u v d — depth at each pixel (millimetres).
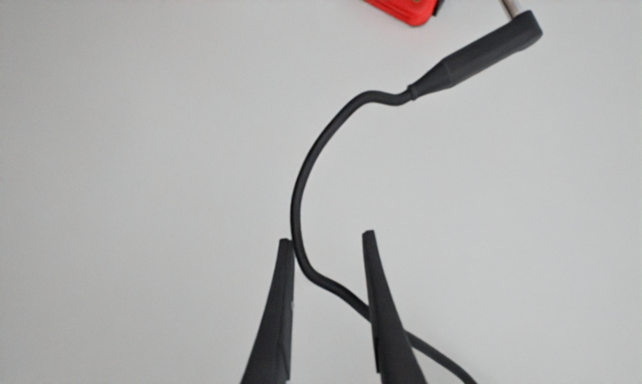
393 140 369
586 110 360
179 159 384
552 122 359
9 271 370
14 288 365
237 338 335
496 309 323
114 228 371
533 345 313
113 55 423
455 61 159
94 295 356
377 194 357
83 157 394
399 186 357
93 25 437
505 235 337
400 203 353
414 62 388
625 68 367
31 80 425
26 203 387
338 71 393
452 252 337
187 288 350
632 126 352
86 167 391
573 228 334
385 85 385
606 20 381
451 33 393
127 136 396
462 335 320
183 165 382
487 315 322
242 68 404
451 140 364
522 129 360
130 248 365
